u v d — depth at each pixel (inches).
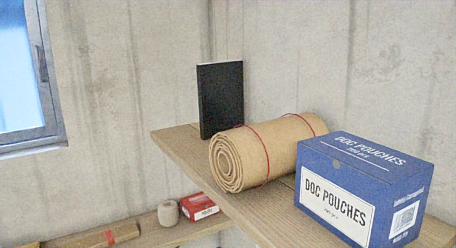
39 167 33.30
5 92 32.34
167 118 40.04
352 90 22.10
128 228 36.81
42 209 34.48
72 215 36.53
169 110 39.91
